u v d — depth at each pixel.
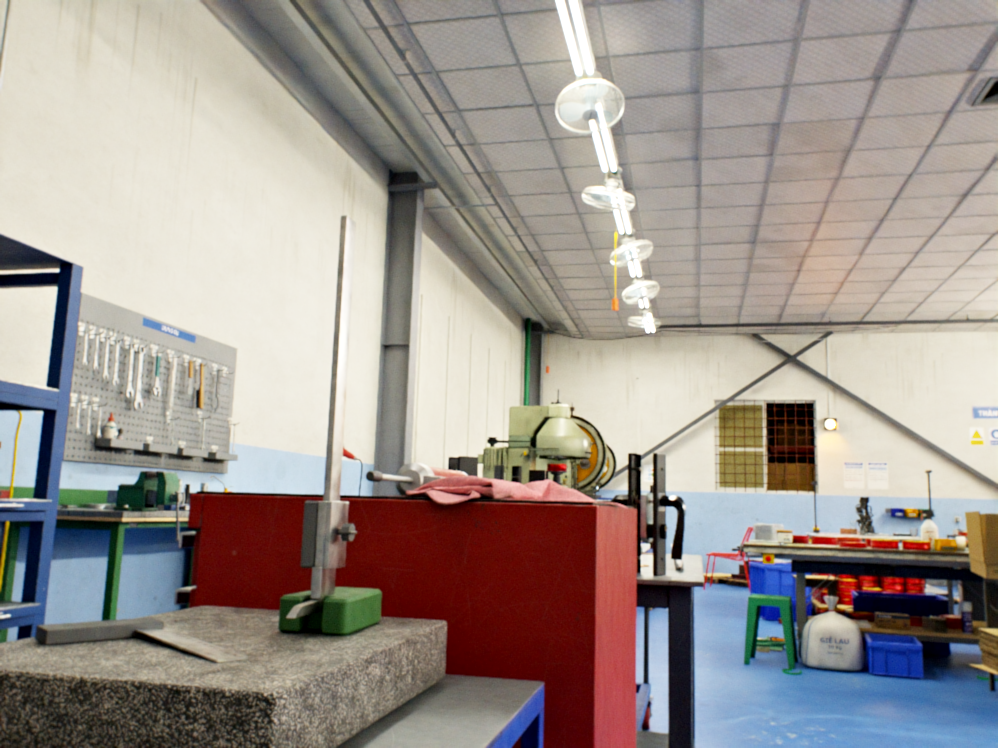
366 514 1.097
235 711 0.561
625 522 1.435
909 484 13.344
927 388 13.511
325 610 0.811
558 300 11.943
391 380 8.062
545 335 15.041
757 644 6.000
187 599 1.196
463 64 5.830
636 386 14.539
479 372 11.730
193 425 5.016
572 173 7.671
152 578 4.664
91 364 4.173
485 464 7.117
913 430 13.457
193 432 5.015
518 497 1.177
